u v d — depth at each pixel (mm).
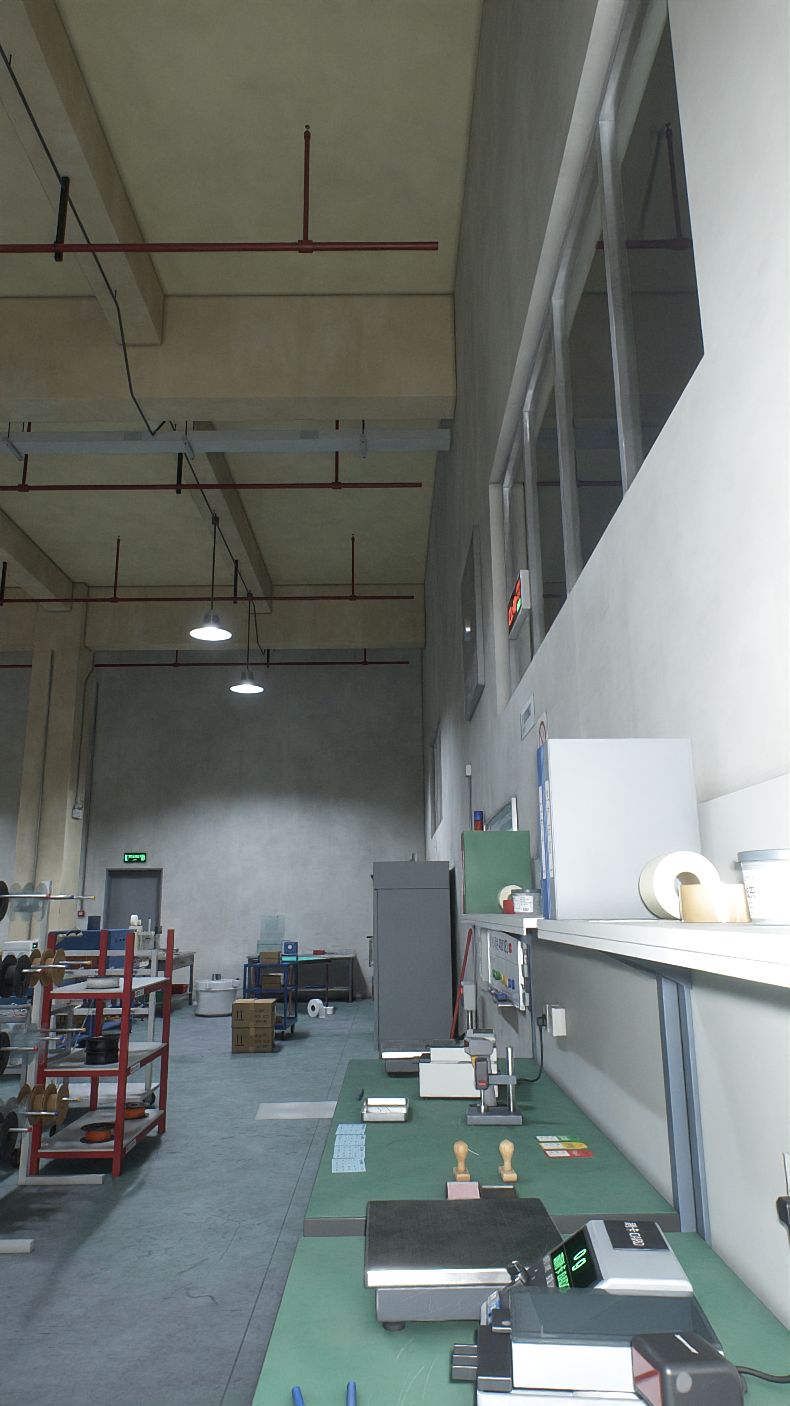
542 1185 1843
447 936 7898
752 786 1340
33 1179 4688
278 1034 10266
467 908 3344
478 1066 2415
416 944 7882
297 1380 1089
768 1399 1036
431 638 12101
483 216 5177
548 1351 862
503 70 4248
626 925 1028
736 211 1441
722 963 728
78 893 14735
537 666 3426
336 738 15364
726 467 1494
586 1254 1073
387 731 15396
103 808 15068
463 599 6385
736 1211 1419
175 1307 3218
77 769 13561
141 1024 11305
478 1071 2412
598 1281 991
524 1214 1421
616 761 1557
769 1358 1130
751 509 1393
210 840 14946
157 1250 3761
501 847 3400
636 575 2043
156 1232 3972
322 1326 1229
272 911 14675
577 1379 854
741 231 1422
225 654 15716
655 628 1901
